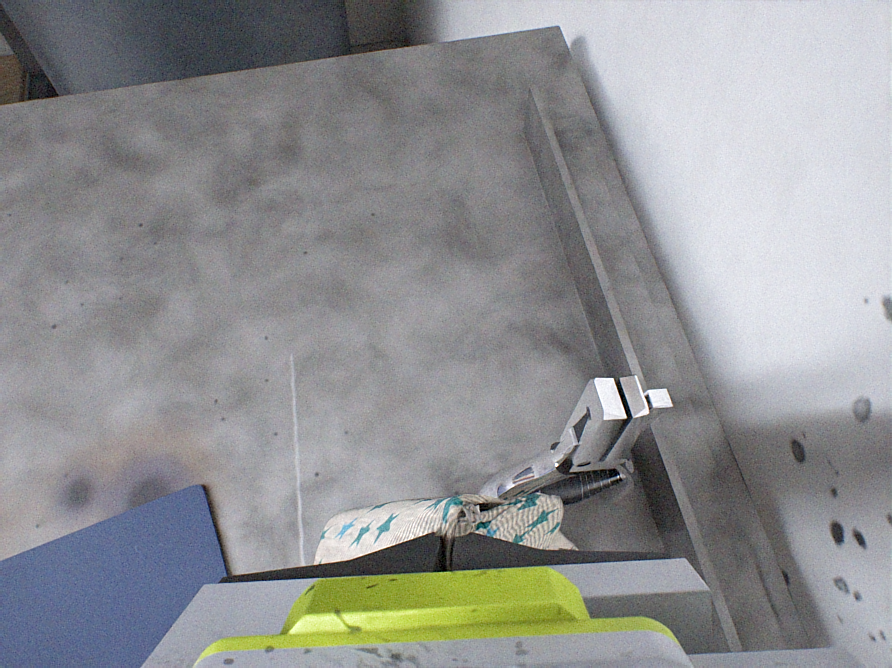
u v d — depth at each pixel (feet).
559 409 1.290
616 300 1.377
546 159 1.461
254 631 0.321
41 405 1.310
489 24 2.787
